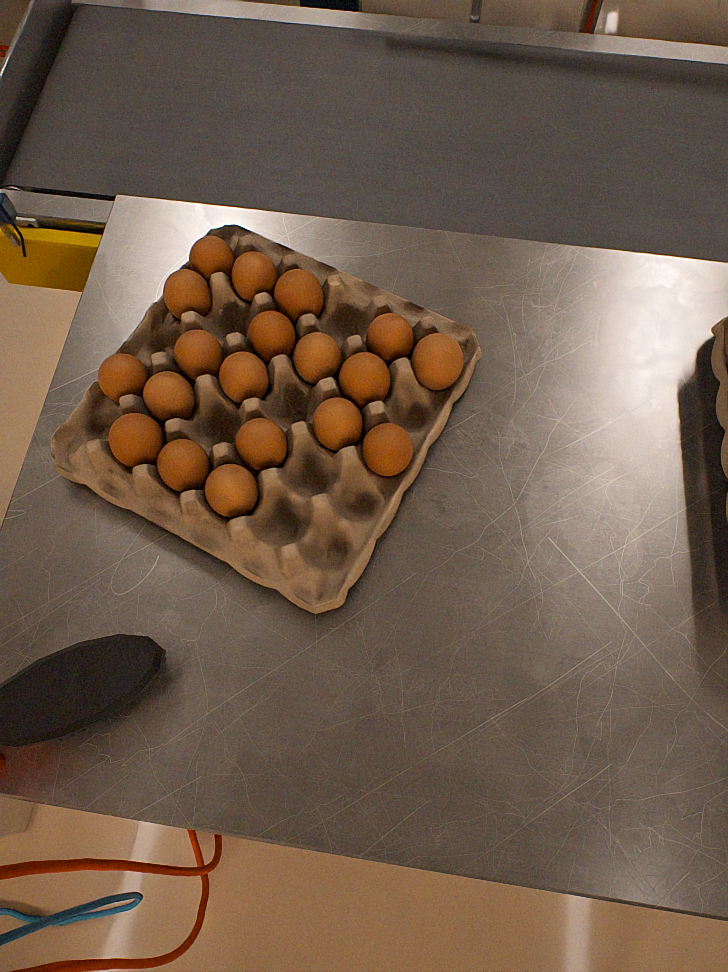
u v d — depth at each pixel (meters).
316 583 0.570
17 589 0.597
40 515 0.619
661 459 0.629
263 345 0.621
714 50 0.997
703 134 0.940
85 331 0.684
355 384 0.598
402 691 0.564
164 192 0.919
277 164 0.933
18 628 0.585
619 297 0.688
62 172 0.934
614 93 0.967
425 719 0.556
